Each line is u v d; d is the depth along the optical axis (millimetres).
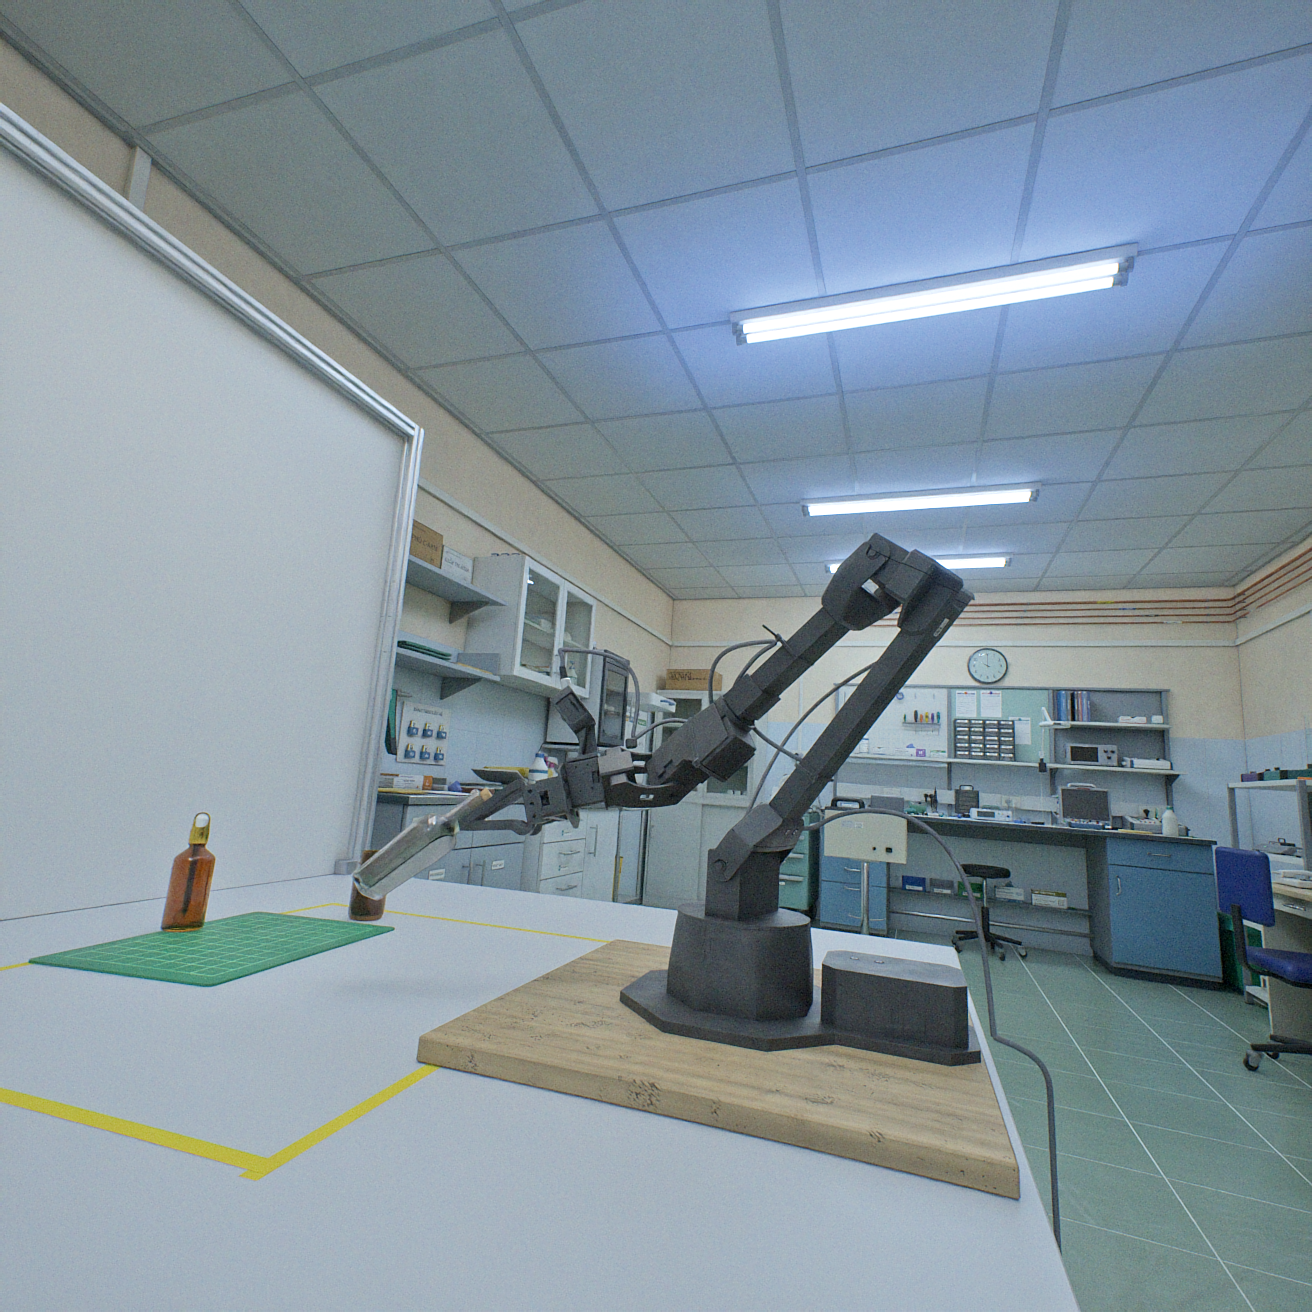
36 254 957
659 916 1203
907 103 1887
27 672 945
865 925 3775
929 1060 572
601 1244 353
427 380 3346
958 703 5946
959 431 3483
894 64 1793
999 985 4257
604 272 2559
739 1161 437
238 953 813
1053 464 3760
